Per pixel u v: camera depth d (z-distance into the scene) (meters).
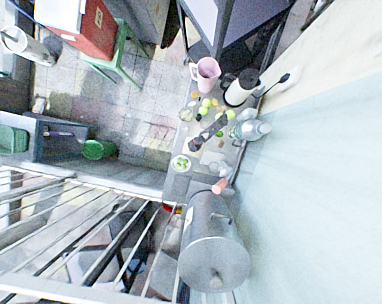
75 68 1.378
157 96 1.422
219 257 0.308
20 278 0.379
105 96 1.424
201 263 0.310
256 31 0.748
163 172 1.534
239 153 0.737
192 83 0.712
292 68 0.508
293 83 0.454
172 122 1.468
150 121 1.467
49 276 0.401
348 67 0.289
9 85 1.275
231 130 0.656
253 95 0.716
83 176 1.053
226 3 0.461
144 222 1.454
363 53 0.266
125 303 0.378
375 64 0.240
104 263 0.846
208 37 0.736
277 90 0.576
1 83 1.224
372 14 0.270
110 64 0.988
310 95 0.376
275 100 0.568
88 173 1.062
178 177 0.780
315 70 0.384
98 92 1.417
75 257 0.982
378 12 0.260
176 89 1.410
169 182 0.807
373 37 0.256
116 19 0.939
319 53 0.388
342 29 0.332
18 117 0.900
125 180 1.093
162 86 1.405
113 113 1.453
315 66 0.389
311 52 0.424
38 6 0.666
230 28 0.729
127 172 1.277
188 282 0.334
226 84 0.712
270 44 1.331
